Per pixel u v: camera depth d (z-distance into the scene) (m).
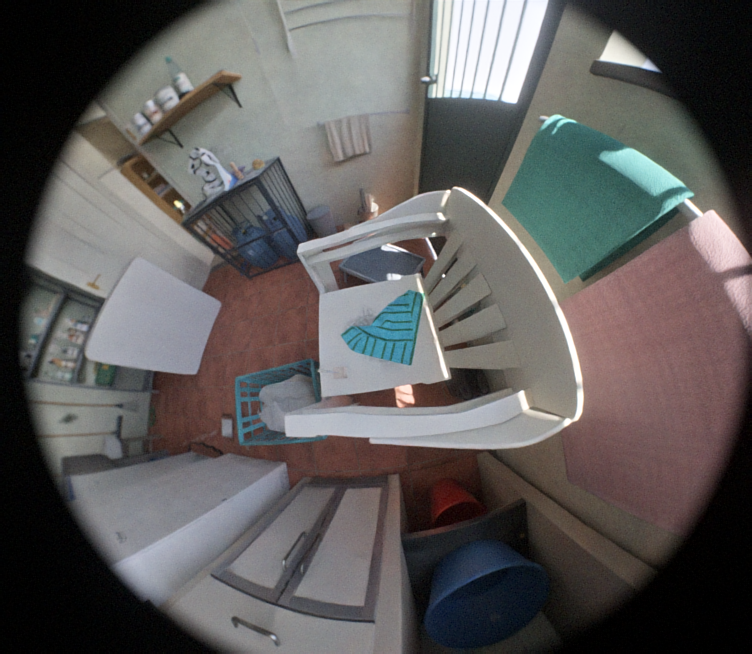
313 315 1.085
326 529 0.316
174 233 0.990
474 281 0.342
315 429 0.220
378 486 0.572
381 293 0.551
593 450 0.146
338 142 0.725
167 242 0.873
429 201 0.380
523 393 0.215
